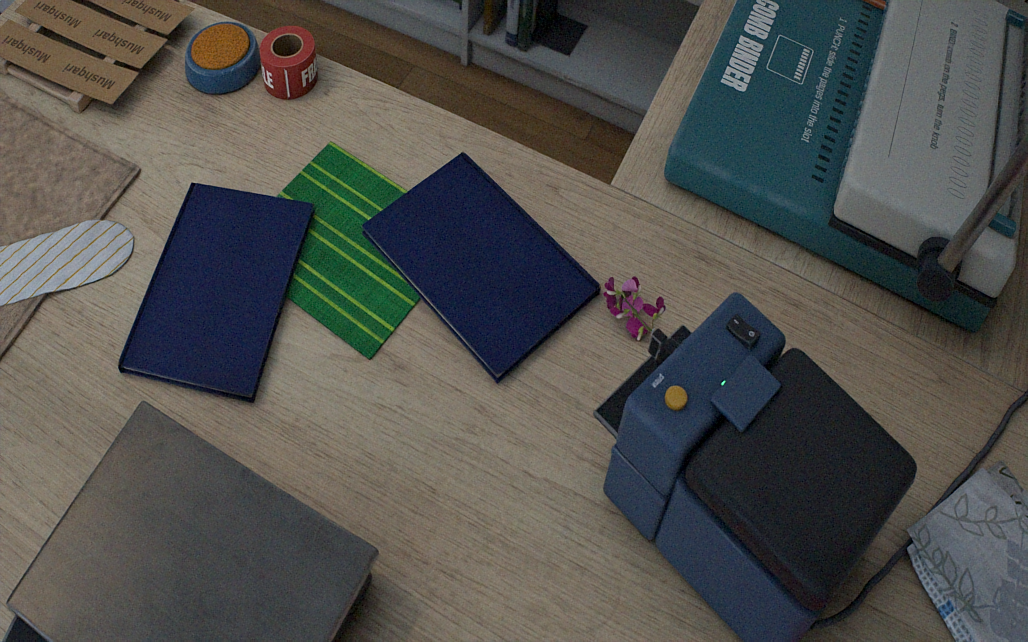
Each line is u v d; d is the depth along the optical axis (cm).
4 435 77.8
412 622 71.3
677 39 233.0
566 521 76.2
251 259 87.3
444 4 238.6
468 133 98.6
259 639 65.0
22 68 101.5
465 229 90.0
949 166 85.4
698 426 66.6
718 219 93.8
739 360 69.6
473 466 78.5
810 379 68.5
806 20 104.6
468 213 91.0
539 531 75.6
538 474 78.3
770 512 62.8
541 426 80.7
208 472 71.7
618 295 88.3
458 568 73.7
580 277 87.8
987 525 75.3
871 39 103.6
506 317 85.0
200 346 82.2
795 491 63.6
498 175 95.6
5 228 89.4
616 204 94.2
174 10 105.3
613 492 75.3
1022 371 85.4
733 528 64.1
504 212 91.3
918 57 93.8
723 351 69.9
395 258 87.8
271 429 79.5
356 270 88.4
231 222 89.5
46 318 84.5
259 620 65.8
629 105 222.6
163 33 102.9
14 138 96.1
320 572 68.0
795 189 90.2
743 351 70.0
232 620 65.6
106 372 81.7
